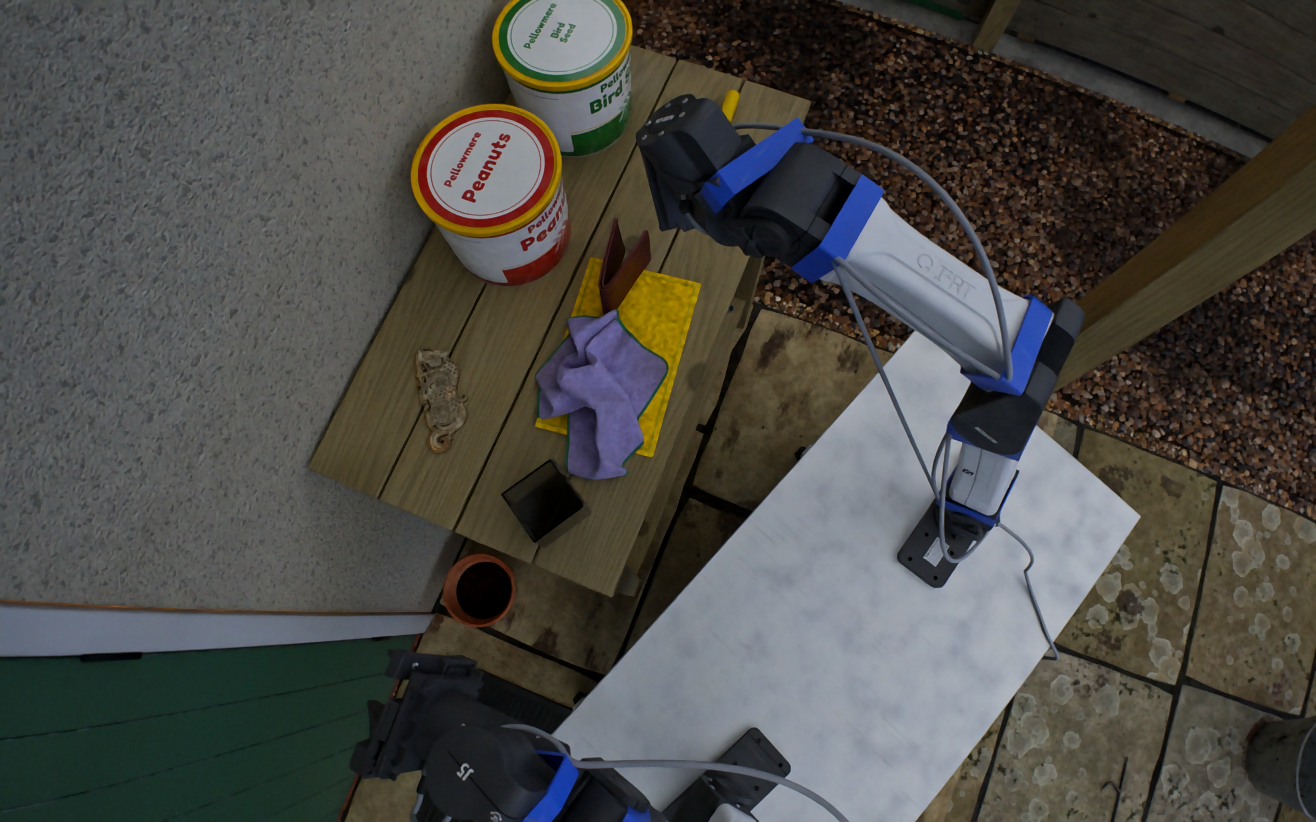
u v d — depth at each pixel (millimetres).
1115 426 1840
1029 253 1973
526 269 987
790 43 2184
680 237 1048
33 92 432
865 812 830
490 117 910
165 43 525
